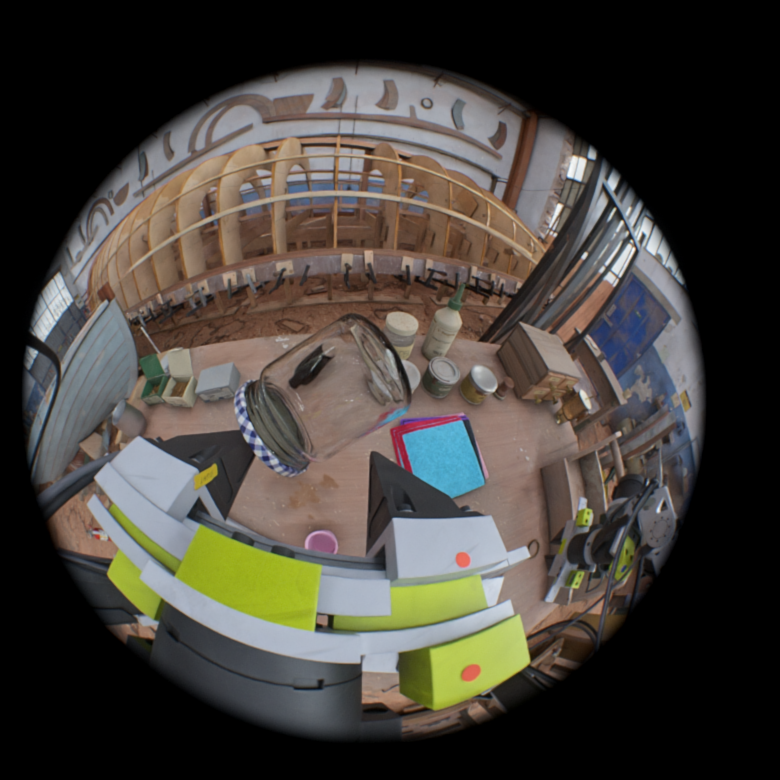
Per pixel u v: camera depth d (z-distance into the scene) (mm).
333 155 534
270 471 327
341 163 1933
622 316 881
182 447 57
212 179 416
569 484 250
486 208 873
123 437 360
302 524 285
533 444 390
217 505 60
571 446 391
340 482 330
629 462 743
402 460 351
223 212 636
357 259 1068
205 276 932
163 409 356
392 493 74
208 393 350
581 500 176
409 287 1822
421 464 336
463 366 499
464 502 320
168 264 889
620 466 153
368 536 76
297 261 1012
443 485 316
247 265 969
